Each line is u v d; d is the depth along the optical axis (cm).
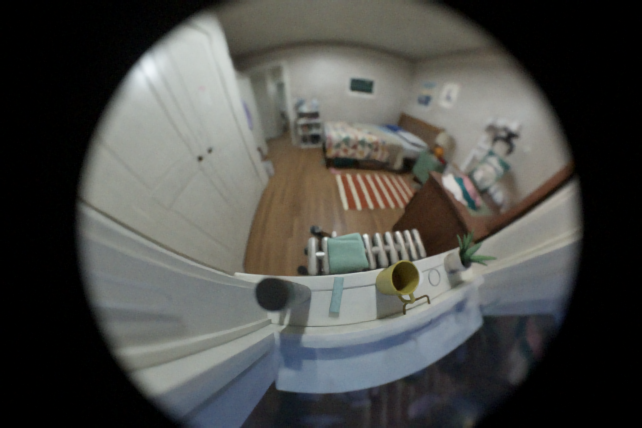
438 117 95.9
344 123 183.5
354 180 169.7
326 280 30.4
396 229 101.3
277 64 78.9
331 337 17.8
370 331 18.1
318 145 238.4
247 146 102.9
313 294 28.3
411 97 123.8
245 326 14.2
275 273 102.6
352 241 51.9
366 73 104.2
